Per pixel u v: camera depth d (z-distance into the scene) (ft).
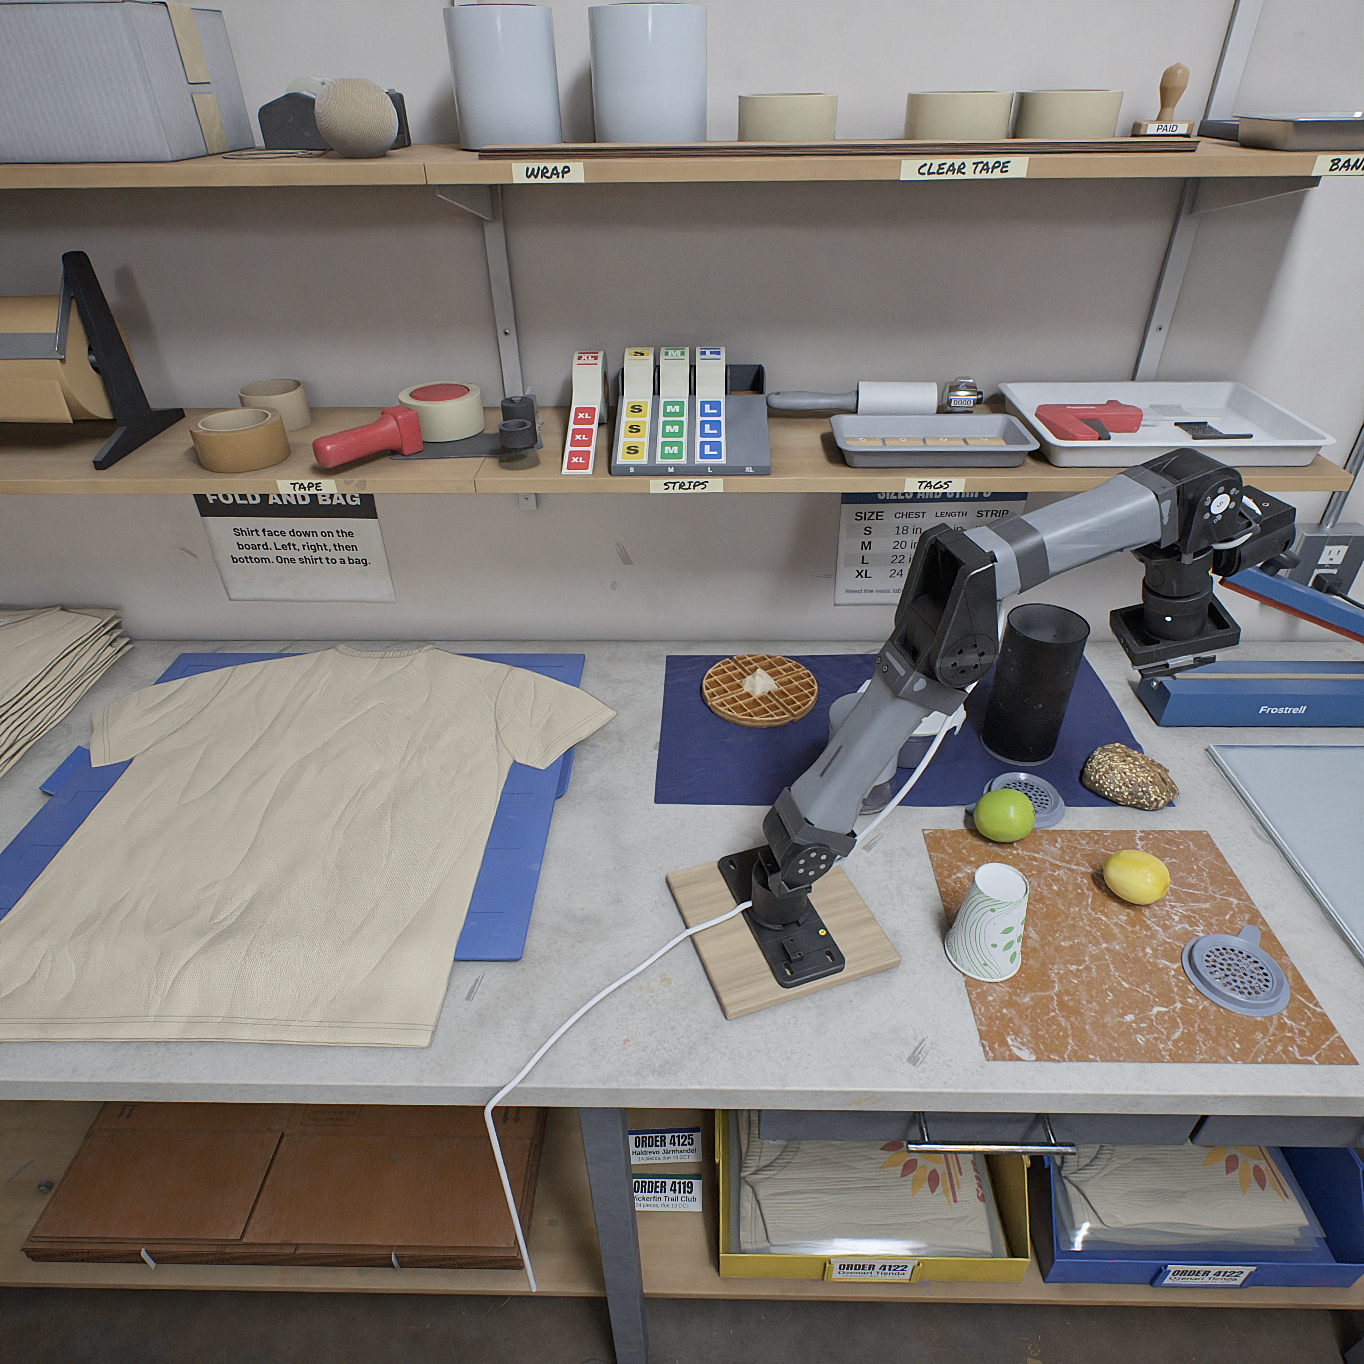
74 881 3.388
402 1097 2.787
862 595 4.687
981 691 4.429
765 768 3.959
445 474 3.411
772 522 4.459
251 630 4.891
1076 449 3.338
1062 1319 4.727
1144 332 3.900
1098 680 4.494
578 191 3.624
